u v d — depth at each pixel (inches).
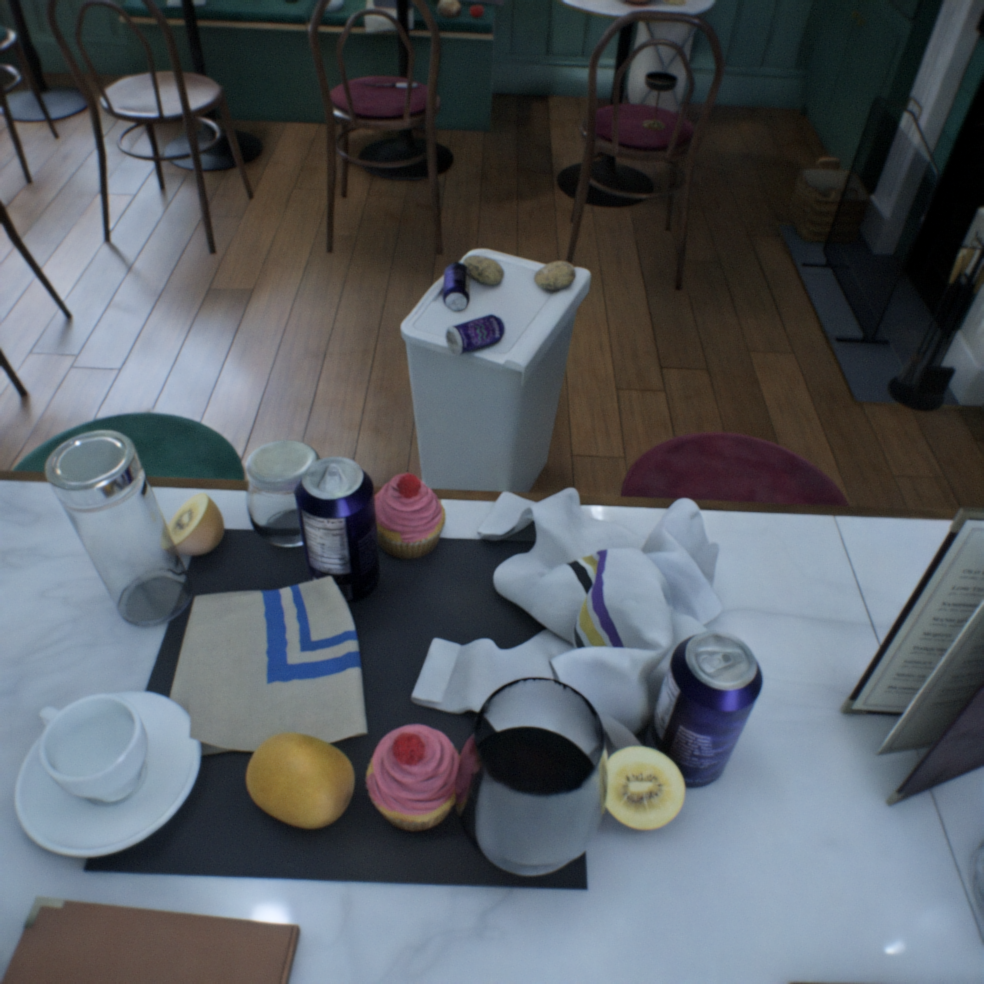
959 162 120.27
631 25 125.13
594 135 109.72
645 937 21.56
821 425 101.46
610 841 23.26
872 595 29.70
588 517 31.76
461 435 78.29
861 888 22.63
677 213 137.07
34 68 151.31
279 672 26.22
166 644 26.95
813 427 100.92
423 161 143.52
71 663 26.45
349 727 24.86
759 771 24.89
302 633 27.20
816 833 23.65
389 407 100.22
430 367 74.00
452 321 74.03
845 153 143.72
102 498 23.48
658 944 21.46
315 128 154.15
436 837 23.02
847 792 24.53
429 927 21.52
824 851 23.30
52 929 20.68
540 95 169.58
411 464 93.59
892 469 96.35
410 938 21.32
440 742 22.70
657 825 22.76
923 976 21.16
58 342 106.37
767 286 122.69
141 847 22.49
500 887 22.27
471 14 143.93
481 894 22.14
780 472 50.79
